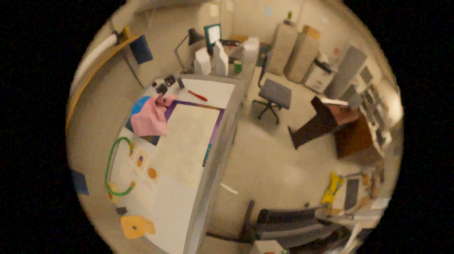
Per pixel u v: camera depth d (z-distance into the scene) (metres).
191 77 0.475
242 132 1.361
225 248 0.512
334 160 1.208
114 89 0.242
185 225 0.195
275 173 1.139
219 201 0.969
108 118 0.250
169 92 0.424
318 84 1.718
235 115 0.372
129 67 0.289
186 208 0.225
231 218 0.879
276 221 0.647
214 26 0.676
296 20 0.891
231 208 0.938
